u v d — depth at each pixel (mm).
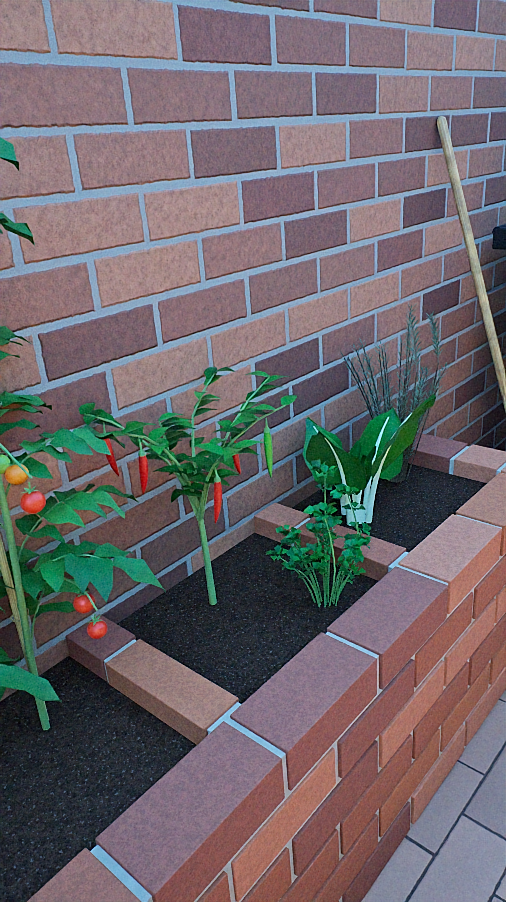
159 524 1269
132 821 826
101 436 931
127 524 1208
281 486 1539
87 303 1044
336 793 1040
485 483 1629
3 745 1005
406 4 1493
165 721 1015
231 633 1193
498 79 1888
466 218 1726
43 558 935
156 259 1126
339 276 1529
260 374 1236
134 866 775
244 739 925
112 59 988
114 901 742
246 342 1341
